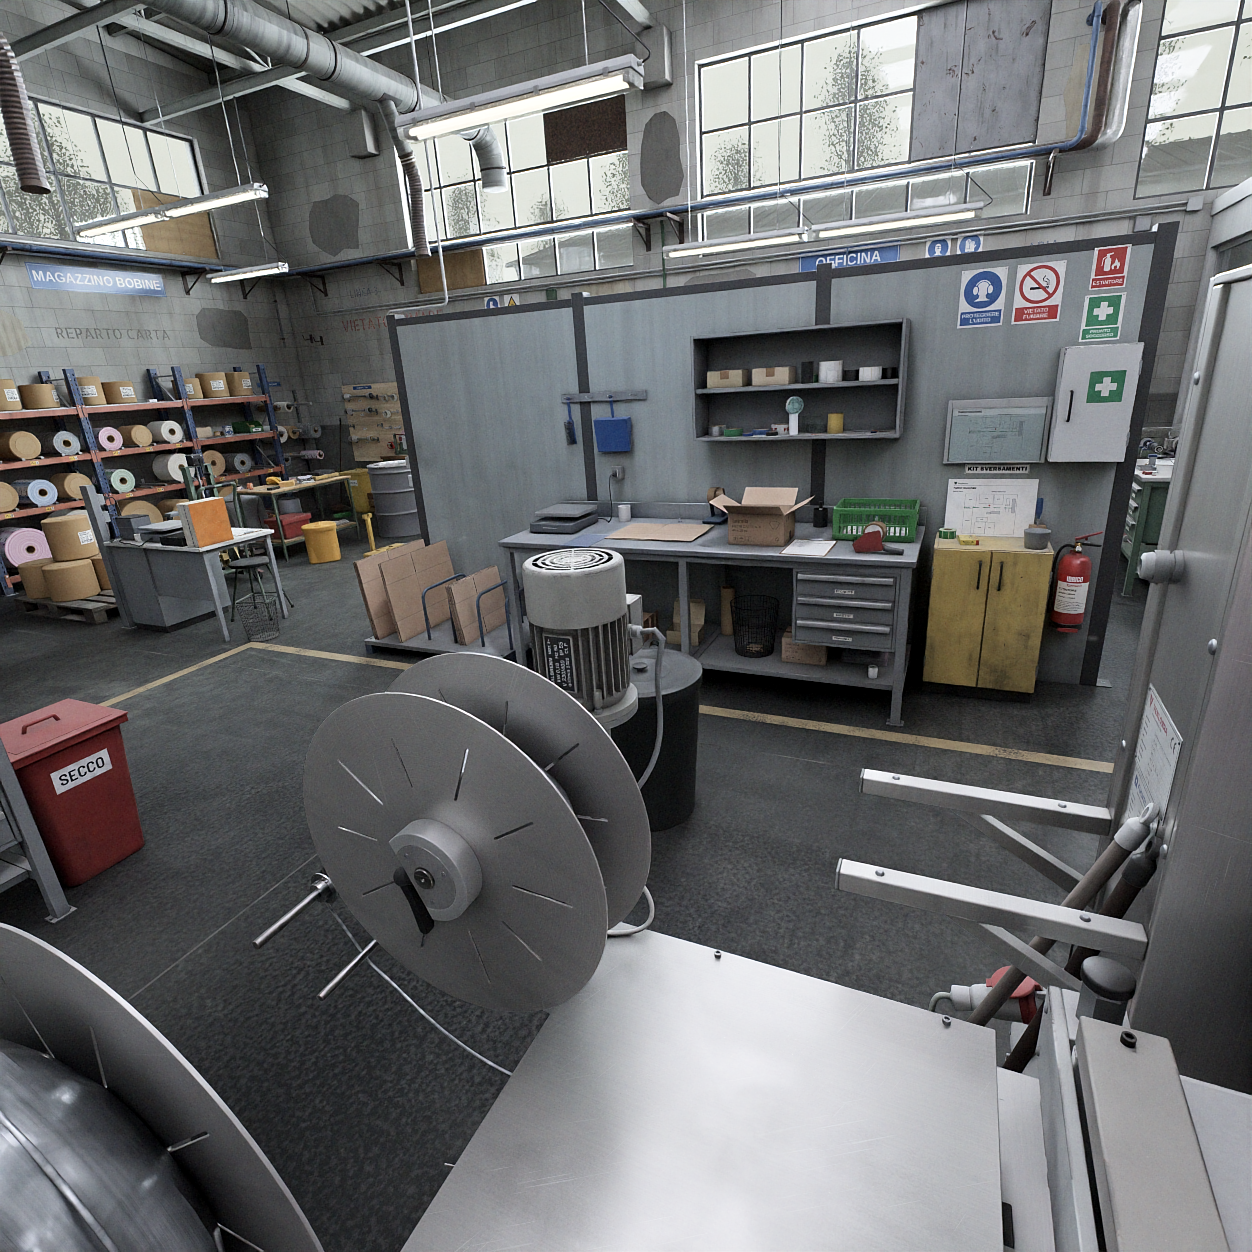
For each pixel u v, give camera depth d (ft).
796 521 13.666
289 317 34.417
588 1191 2.164
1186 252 20.231
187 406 28.435
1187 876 2.482
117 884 9.030
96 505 18.233
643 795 9.134
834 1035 2.611
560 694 2.500
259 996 7.208
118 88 26.829
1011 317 11.283
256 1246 1.394
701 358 13.065
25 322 24.837
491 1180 2.211
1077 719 11.488
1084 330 10.947
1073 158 20.572
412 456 17.152
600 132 25.999
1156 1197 1.818
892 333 11.982
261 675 15.467
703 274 25.859
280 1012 7.006
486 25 26.131
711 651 13.629
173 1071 1.261
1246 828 2.356
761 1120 2.335
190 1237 1.289
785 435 12.627
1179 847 2.462
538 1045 2.647
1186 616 2.642
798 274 12.344
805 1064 2.511
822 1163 2.198
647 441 14.525
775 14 22.387
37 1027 1.500
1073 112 20.237
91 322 26.698
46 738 8.590
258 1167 1.244
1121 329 10.761
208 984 7.397
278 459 32.558
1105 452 10.815
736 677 13.843
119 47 26.738
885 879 3.014
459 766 2.310
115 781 9.253
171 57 28.452
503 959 2.551
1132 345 10.256
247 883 8.892
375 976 7.361
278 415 34.342
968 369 11.761
